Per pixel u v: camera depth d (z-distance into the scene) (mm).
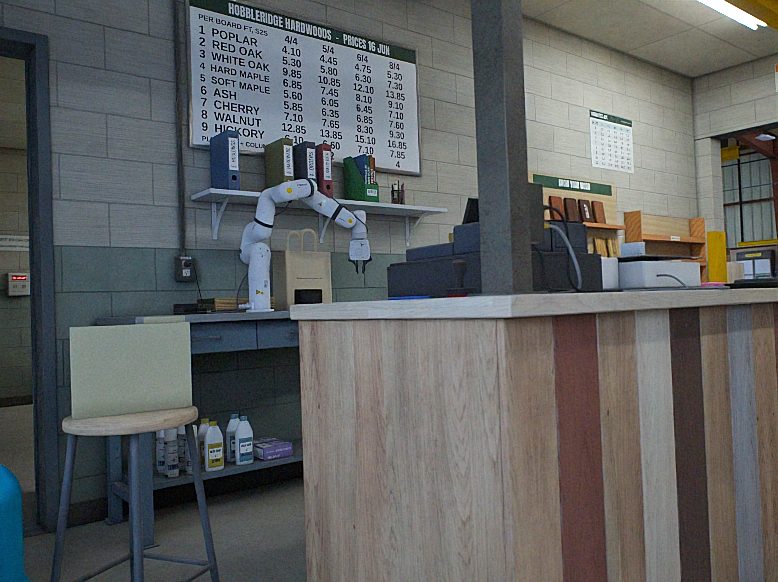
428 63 4249
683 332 1569
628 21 5007
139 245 3071
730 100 6102
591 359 1339
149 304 3089
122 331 1723
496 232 1256
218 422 3276
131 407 1728
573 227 1763
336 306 1574
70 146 2904
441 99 4308
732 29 5229
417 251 1828
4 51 2880
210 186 3299
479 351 1227
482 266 1286
